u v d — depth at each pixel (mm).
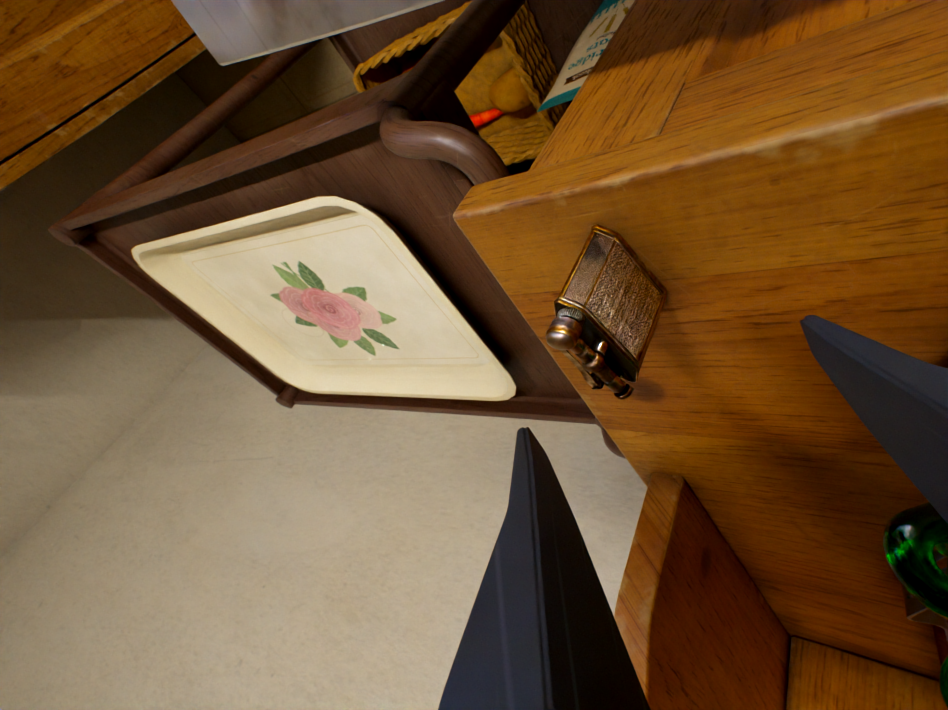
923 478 123
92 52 834
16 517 1261
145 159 810
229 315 796
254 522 917
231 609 810
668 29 275
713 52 243
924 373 108
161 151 822
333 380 831
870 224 166
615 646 131
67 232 737
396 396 754
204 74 1480
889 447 129
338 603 724
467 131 335
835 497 282
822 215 169
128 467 1260
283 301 716
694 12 273
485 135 1114
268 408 1149
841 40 197
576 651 109
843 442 247
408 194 477
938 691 401
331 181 503
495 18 440
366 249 558
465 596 642
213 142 1576
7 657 991
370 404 836
